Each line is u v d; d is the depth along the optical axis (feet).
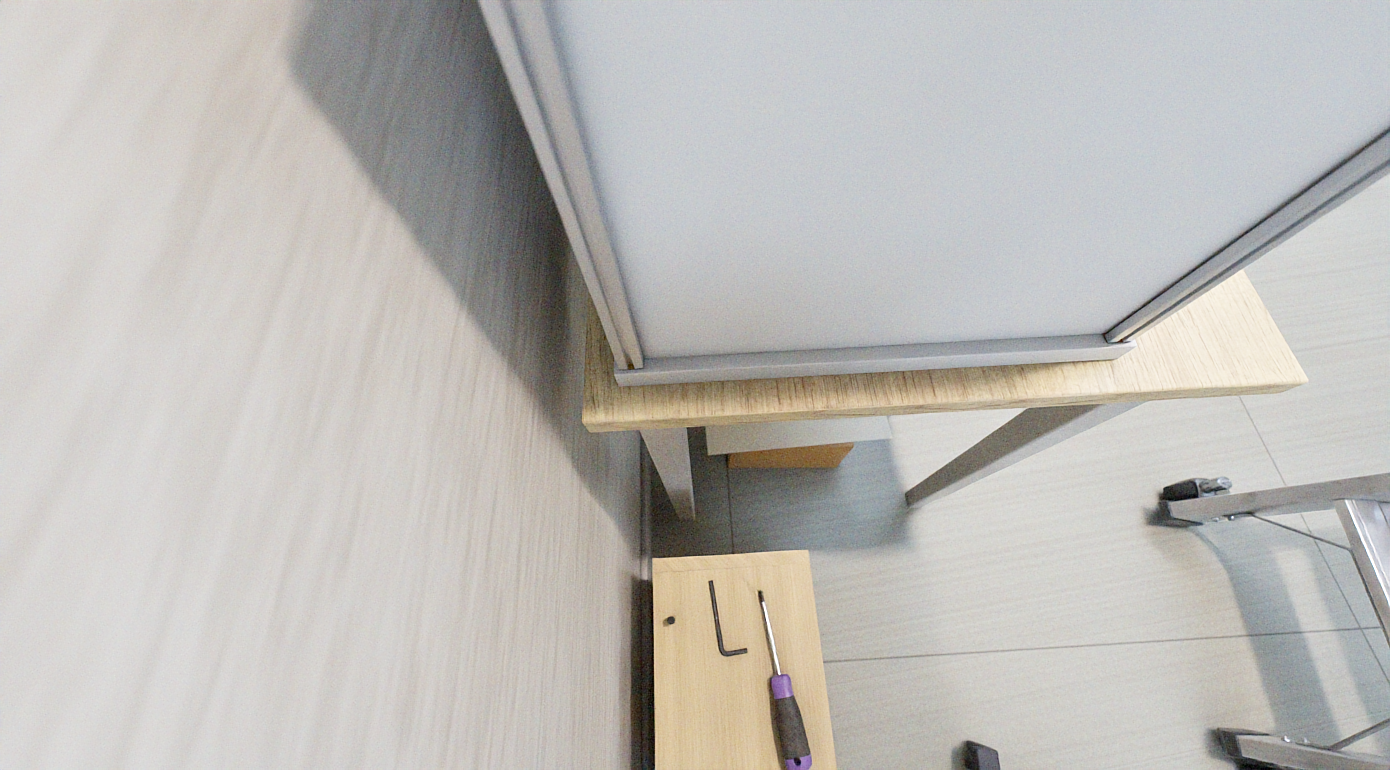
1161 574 3.459
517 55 0.596
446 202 0.913
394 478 0.715
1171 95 0.725
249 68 0.513
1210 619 3.343
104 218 0.379
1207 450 3.807
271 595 0.504
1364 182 0.867
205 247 0.456
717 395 1.412
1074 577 3.458
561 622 1.467
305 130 0.584
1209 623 3.334
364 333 0.668
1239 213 0.965
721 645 2.253
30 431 0.330
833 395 1.408
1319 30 0.651
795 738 2.039
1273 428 3.870
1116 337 1.347
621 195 0.839
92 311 0.368
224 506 0.460
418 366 0.792
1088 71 0.685
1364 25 0.648
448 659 0.833
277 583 0.512
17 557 0.321
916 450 3.833
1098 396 1.418
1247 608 3.368
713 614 2.320
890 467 3.782
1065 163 0.829
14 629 0.318
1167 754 3.050
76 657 0.348
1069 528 3.589
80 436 0.357
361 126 0.685
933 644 3.303
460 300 0.946
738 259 1.007
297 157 0.570
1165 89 0.716
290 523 0.532
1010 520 3.616
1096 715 3.134
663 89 0.674
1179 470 3.748
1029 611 3.376
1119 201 0.917
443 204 0.902
